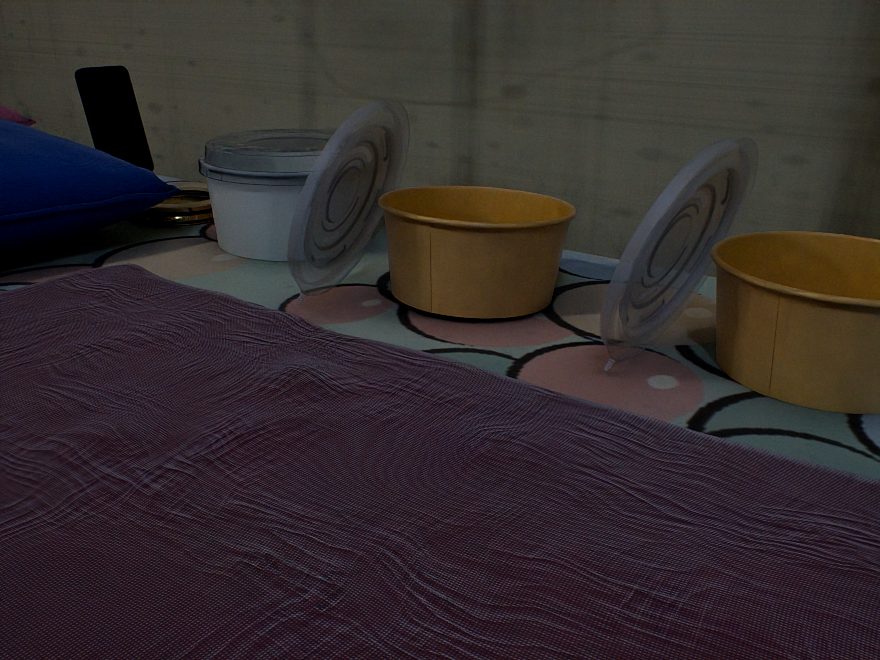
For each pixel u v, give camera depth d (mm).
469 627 308
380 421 458
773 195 742
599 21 785
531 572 337
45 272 702
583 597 323
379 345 557
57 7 1239
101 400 476
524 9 824
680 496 392
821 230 728
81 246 778
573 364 538
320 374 502
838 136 699
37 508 375
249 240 739
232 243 752
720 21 725
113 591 324
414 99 928
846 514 380
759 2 704
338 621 310
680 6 740
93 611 313
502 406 477
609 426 455
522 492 393
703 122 758
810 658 295
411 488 394
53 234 707
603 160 823
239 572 336
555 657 294
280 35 1011
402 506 380
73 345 553
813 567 343
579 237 862
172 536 358
